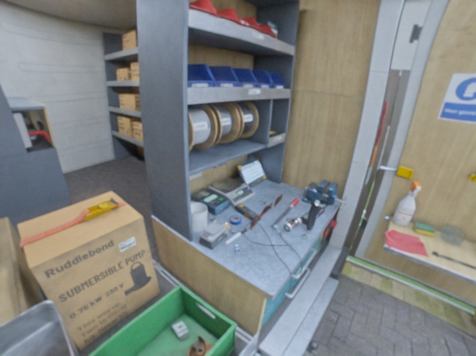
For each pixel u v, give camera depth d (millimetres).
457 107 815
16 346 436
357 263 1997
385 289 1680
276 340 824
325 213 1172
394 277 1800
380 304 1544
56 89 1933
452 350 1250
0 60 1588
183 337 796
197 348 749
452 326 1382
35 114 1401
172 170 833
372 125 1066
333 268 1365
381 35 907
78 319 684
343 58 1131
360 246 1298
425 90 870
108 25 2087
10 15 1574
